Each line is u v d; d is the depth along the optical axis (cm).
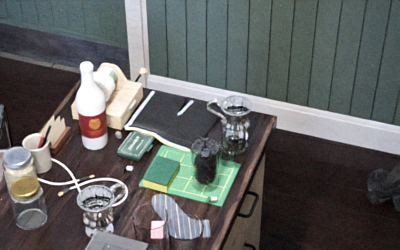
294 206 344.2
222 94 381.9
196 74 380.1
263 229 334.5
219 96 382.8
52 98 401.8
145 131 238.9
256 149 236.0
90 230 211.9
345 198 347.5
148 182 222.5
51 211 218.0
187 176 227.3
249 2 345.0
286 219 338.6
